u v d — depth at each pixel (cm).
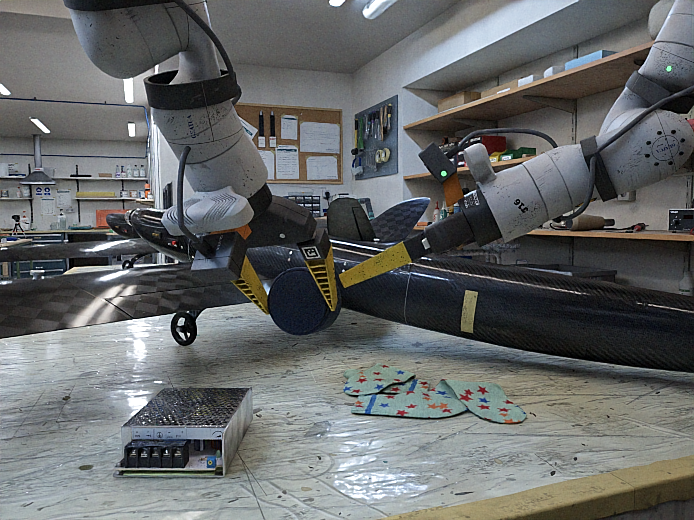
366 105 466.7
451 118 360.3
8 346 93.4
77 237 899.4
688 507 45.8
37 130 793.5
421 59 374.9
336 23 364.8
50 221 883.1
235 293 76.6
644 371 74.9
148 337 99.4
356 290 85.7
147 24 40.7
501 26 292.6
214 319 116.2
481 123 367.9
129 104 618.7
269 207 54.1
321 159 490.2
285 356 85.0
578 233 247.1
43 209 878.1
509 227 56.6
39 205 875.7
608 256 288.8
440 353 85.9
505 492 42.8
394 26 371.7
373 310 85.4
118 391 68.6
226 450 46.2
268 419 58.7
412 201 189.7
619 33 276.7
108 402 64.6
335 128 492.9
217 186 49.7
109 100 596.4
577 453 49.6
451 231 55.4
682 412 59.4
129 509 40.8
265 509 40.6
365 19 357.8
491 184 57.1
